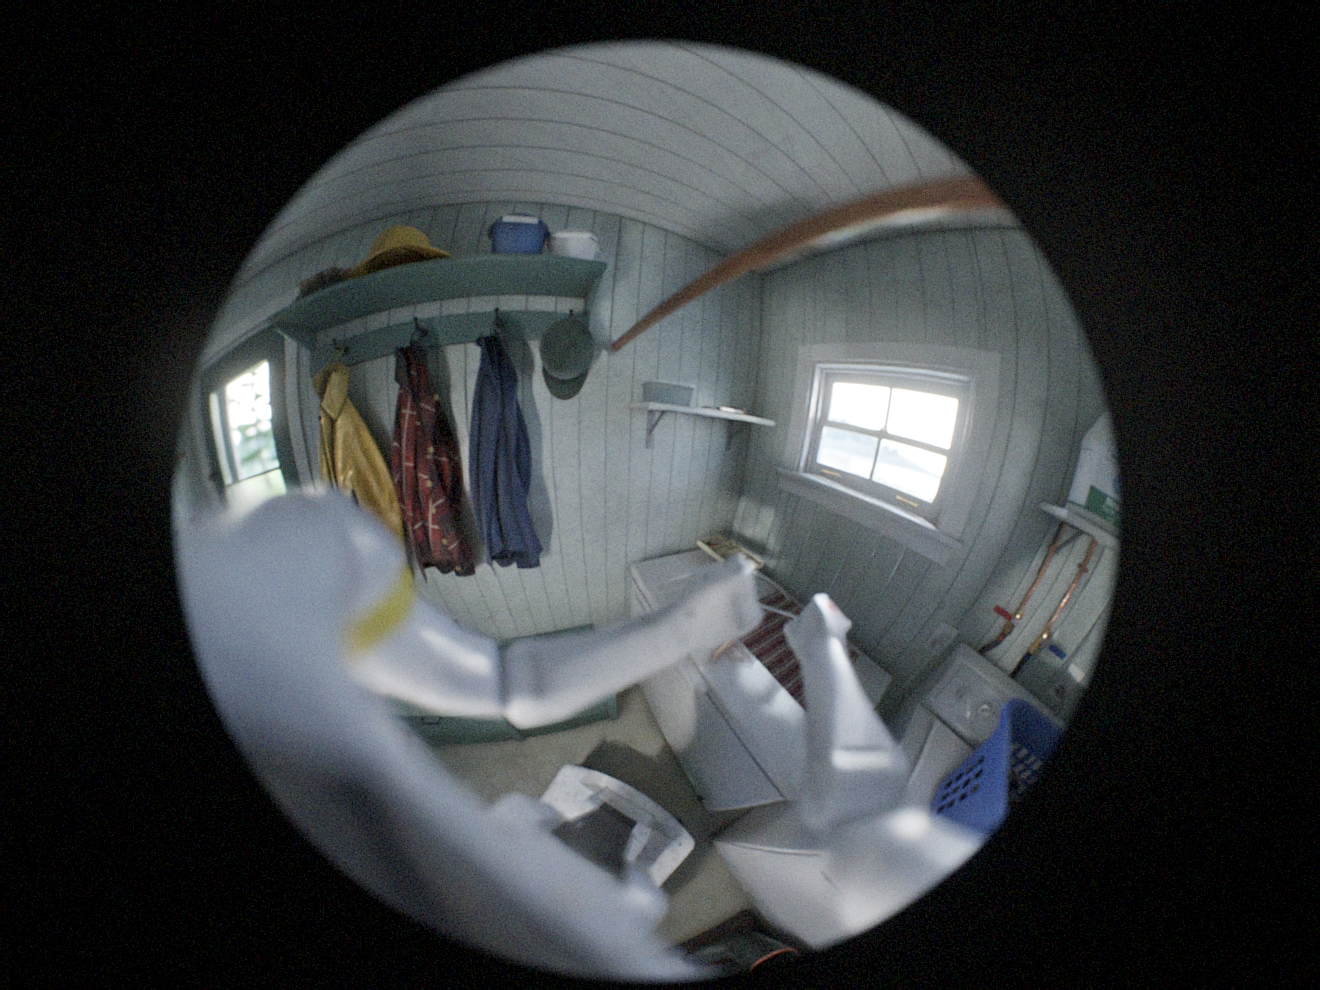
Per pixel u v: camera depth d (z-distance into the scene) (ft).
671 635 0.878
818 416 2.599
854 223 0.238
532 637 3.337
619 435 2.789
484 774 1.930
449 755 1.984
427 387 1.507
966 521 1.022
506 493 2.018
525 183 0.857
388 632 0.330
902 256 0.790
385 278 0.686
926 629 1.327
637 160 0.758
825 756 0.404
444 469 1.849
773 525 3.403
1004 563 0.661
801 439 2.729
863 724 0.444
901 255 0.792
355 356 1.081
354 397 1.273
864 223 0.217
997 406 0.605
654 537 3.611
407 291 0.980
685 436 3.152
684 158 0.710
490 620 2.990
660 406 2.243
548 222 1.363
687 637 0.894
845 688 0.627
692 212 1.448
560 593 3.318
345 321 0.846
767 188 0.876
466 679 0.491
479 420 1.762
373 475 1.542
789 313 2.375
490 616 2.967
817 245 1.444
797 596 3.026
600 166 0.810
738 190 1.000
